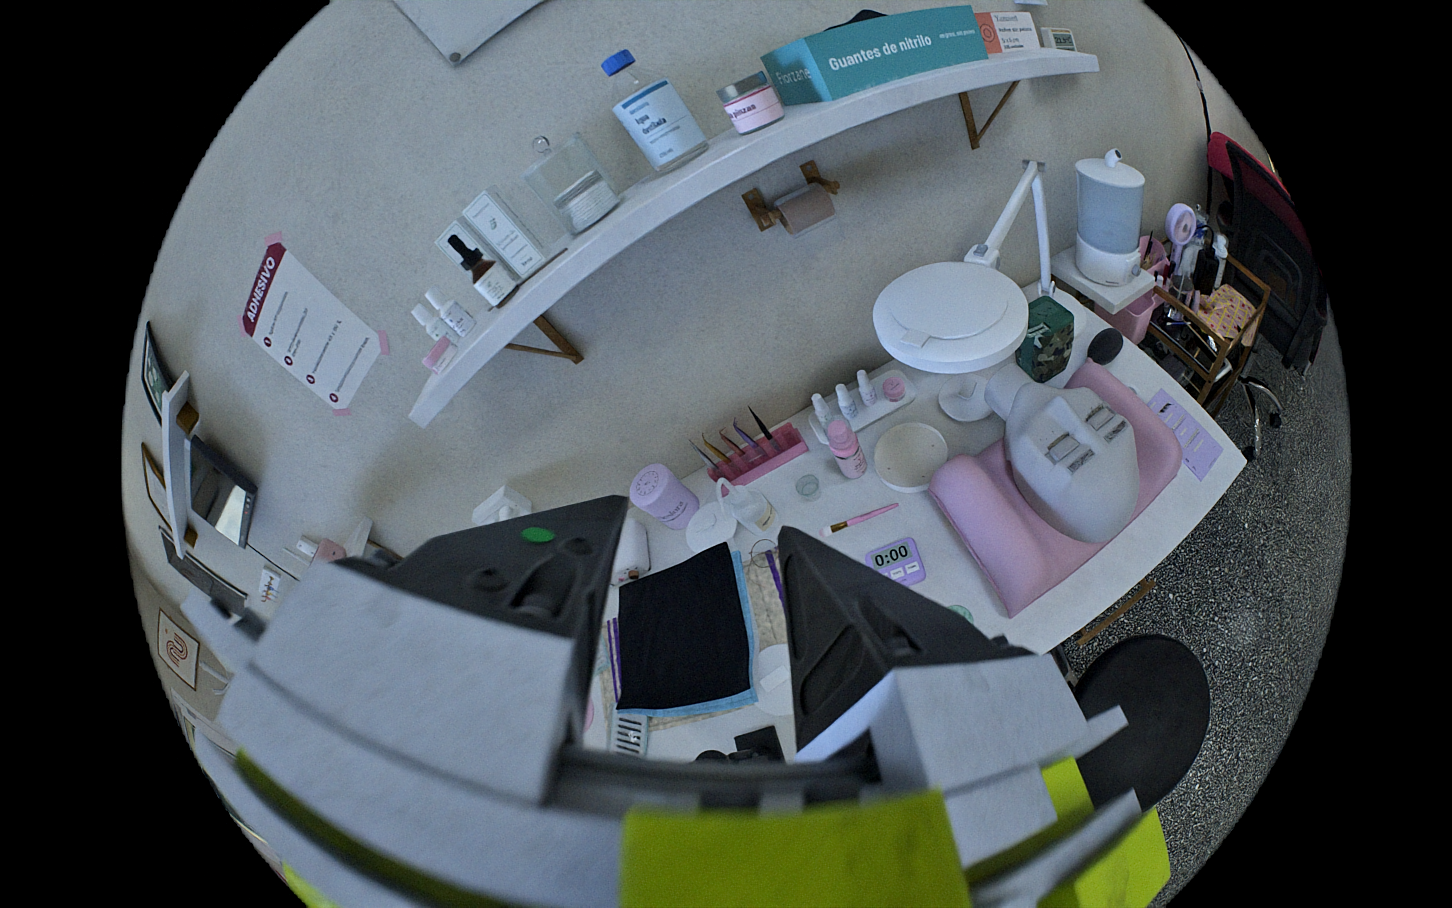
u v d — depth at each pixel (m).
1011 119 0.374
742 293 0.541
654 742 0.510
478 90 0.247
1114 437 0.300
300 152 0.174
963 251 0.553
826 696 0.068
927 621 0.070
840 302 0.587
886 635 0.068
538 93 0.277
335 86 0.142
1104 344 0.441
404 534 0.687
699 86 0.320
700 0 0.236
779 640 0.520
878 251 0.532
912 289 0.340
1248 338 0.373
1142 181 0.300
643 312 0.524
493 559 0.056
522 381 0.543
